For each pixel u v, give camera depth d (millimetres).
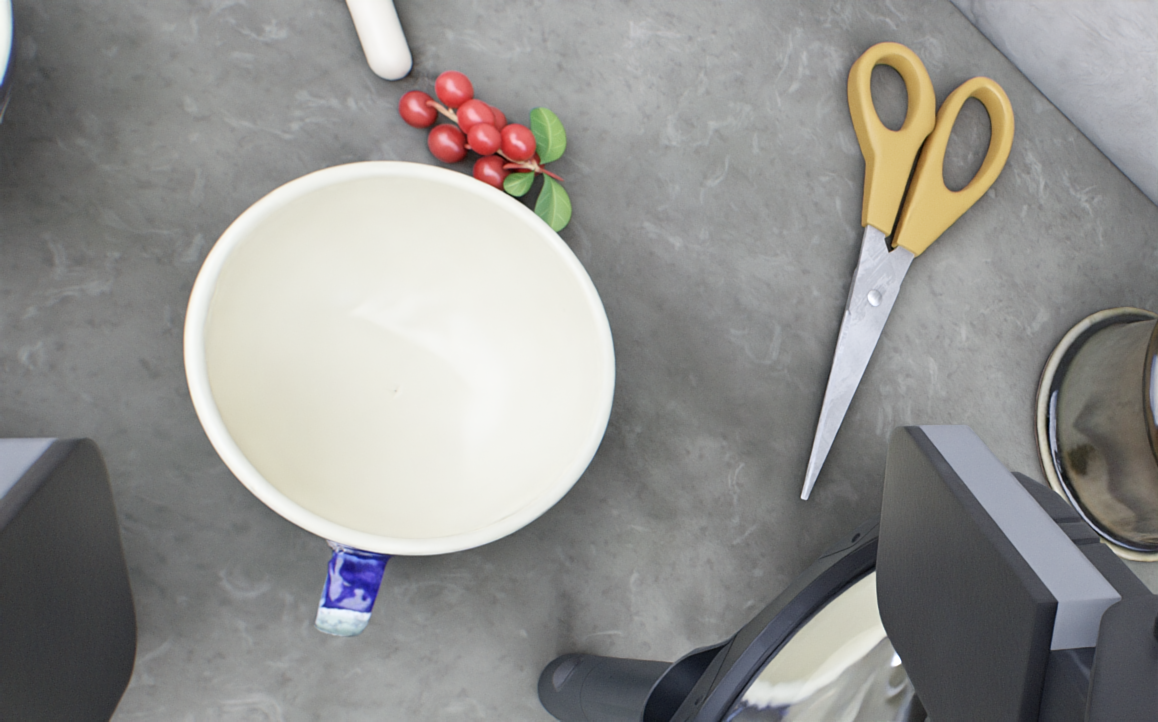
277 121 359
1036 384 502
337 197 319
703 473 419
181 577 334
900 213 474
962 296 486
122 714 323
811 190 454
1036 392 501
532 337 368
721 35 441
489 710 373
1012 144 508
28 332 321
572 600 390
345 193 318
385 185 321
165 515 333
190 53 348
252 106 356
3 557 75
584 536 394
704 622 413
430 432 364
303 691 347
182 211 343
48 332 323
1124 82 500
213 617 337
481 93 392
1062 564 87
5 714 74
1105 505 492
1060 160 522
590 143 410
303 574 350
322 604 304
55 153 328
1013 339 498
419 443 361
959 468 101
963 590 95
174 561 333
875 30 477
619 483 403
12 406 318
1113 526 501
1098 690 70
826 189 457
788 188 449
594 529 396
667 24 430
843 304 456
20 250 322
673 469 413
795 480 438
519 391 371
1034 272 507
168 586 332
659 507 409
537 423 366
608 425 403
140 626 327
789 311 444
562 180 392
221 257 291
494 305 367
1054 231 516
